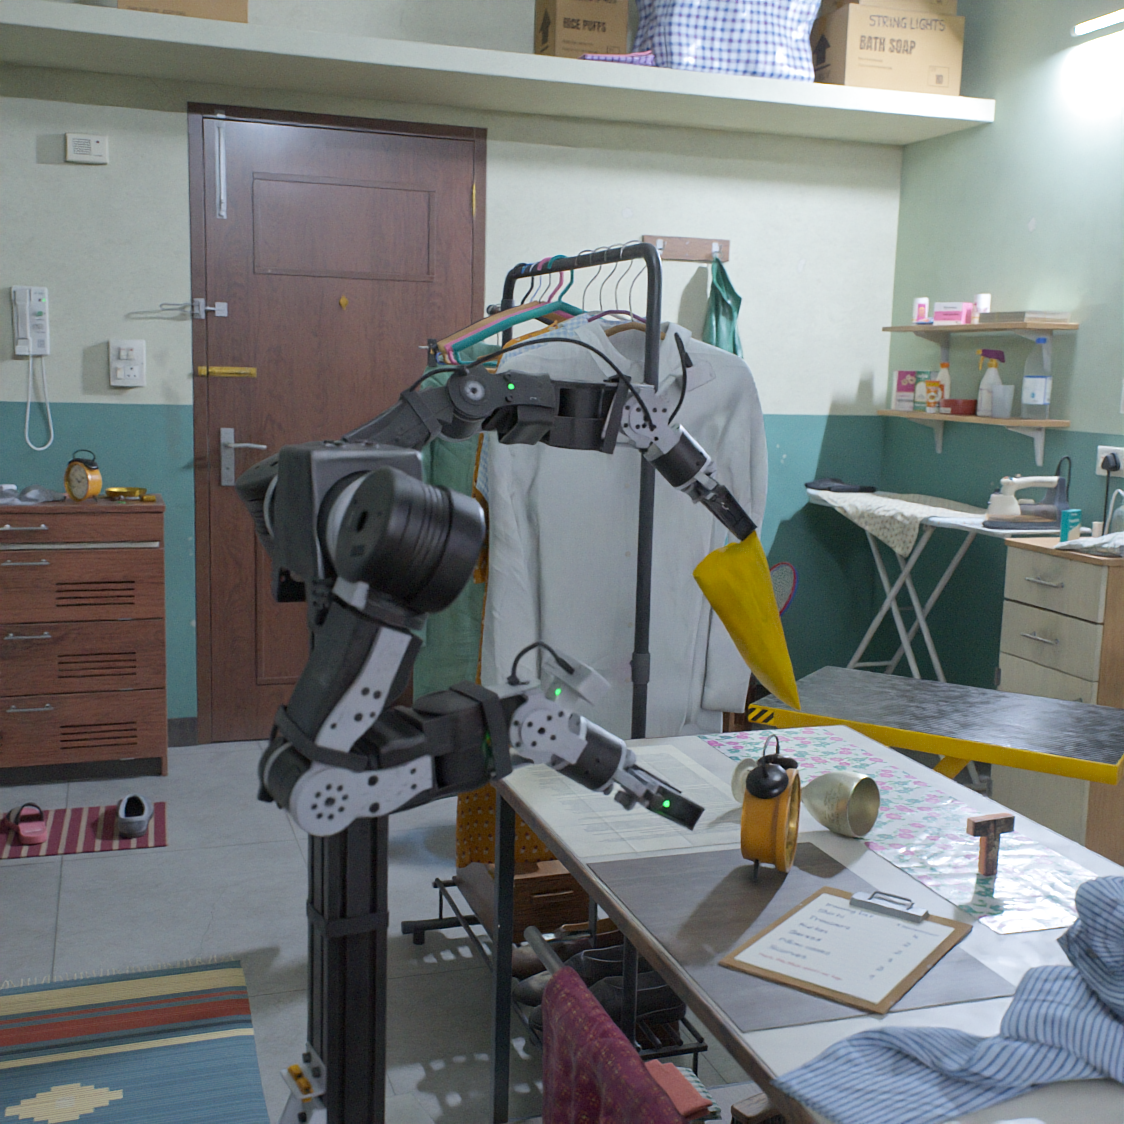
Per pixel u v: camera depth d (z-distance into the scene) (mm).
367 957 1299
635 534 2327
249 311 4449
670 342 2256
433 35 4510
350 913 1284
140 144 4273
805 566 5258
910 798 1872
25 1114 2377
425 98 4441
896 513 4303
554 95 4327
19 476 4303
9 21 3620
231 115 4343
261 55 3884
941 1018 1244
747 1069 1174
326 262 4504
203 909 3257
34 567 4027
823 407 5180
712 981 1299
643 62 4240
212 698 4598
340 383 4578
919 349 5040
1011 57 4513
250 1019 2728
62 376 4300
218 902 3300
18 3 3621
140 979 2883
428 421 1431
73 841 3668
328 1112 1303
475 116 4593
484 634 2268
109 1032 2660
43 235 4223
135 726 4189
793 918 1441
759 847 1548
